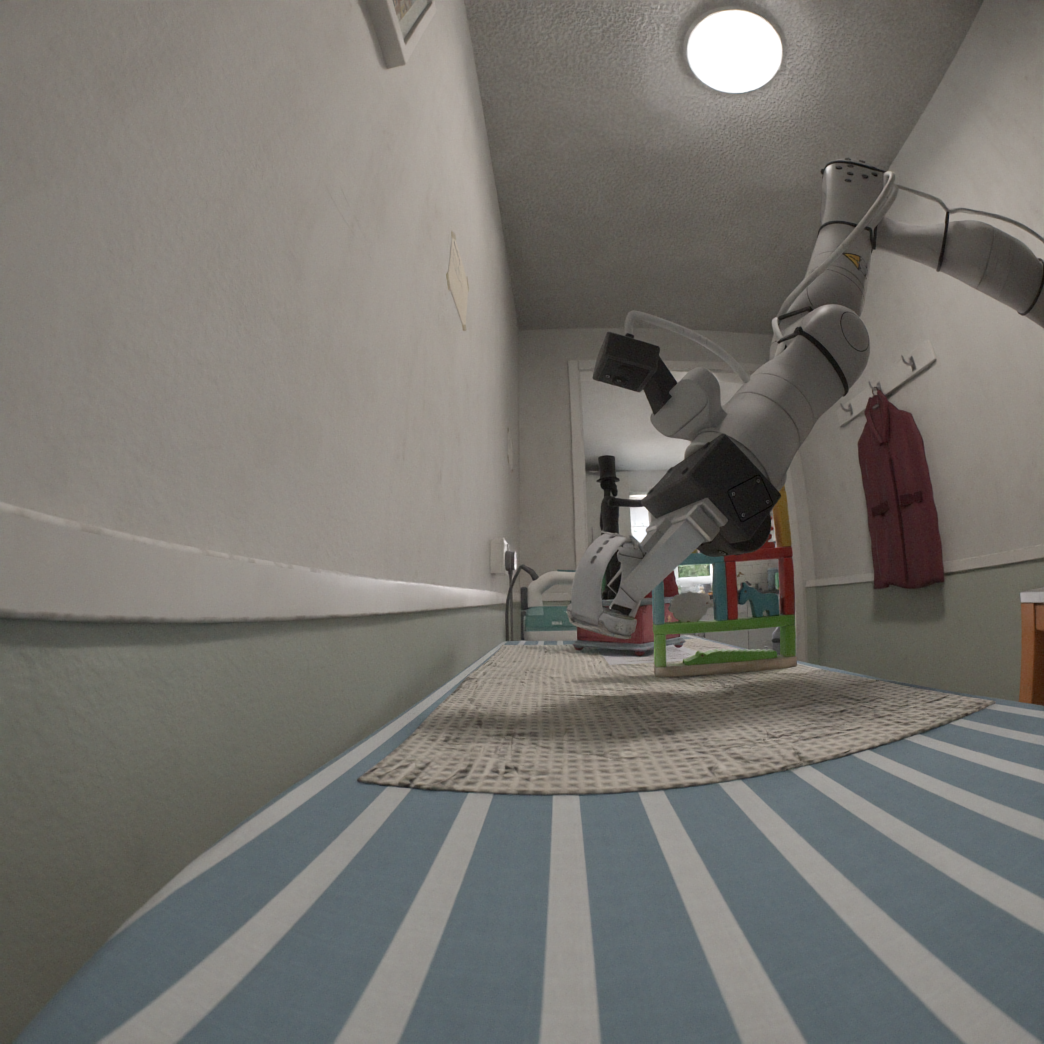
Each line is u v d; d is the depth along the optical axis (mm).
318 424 278
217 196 147
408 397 470
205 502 169
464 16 594
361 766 167
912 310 981
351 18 205
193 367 156
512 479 1639
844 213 330
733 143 966
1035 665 291
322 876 82
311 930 60
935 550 935
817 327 290
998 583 716
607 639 563
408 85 370
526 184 1214
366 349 353
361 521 348
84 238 82
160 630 135
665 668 375
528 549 1872
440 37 457
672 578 581
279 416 231
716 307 1844
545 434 1977
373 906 74
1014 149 357
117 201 91
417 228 471
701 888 79
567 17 623
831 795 111
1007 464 687
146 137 91
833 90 669
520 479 1940
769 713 223
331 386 294
